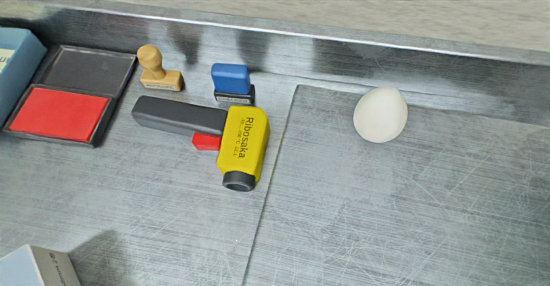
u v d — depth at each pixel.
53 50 0.483
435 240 0.271
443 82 0.412
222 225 0.367
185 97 0.443
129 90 0.449
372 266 0.263
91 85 0.451
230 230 0.365
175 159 0.403
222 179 0.391
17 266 0.293
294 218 0.281
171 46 0.442
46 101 0.427
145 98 0.402
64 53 0.476
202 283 0.341
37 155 0.409
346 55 0.399
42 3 0.414
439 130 0.316
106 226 0.369
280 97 0.440
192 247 0.357
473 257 0.265
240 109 0.386
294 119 0.324
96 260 0.353
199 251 0.355
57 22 0.439
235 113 0.384
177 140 0.415
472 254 0.266
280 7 0.388
